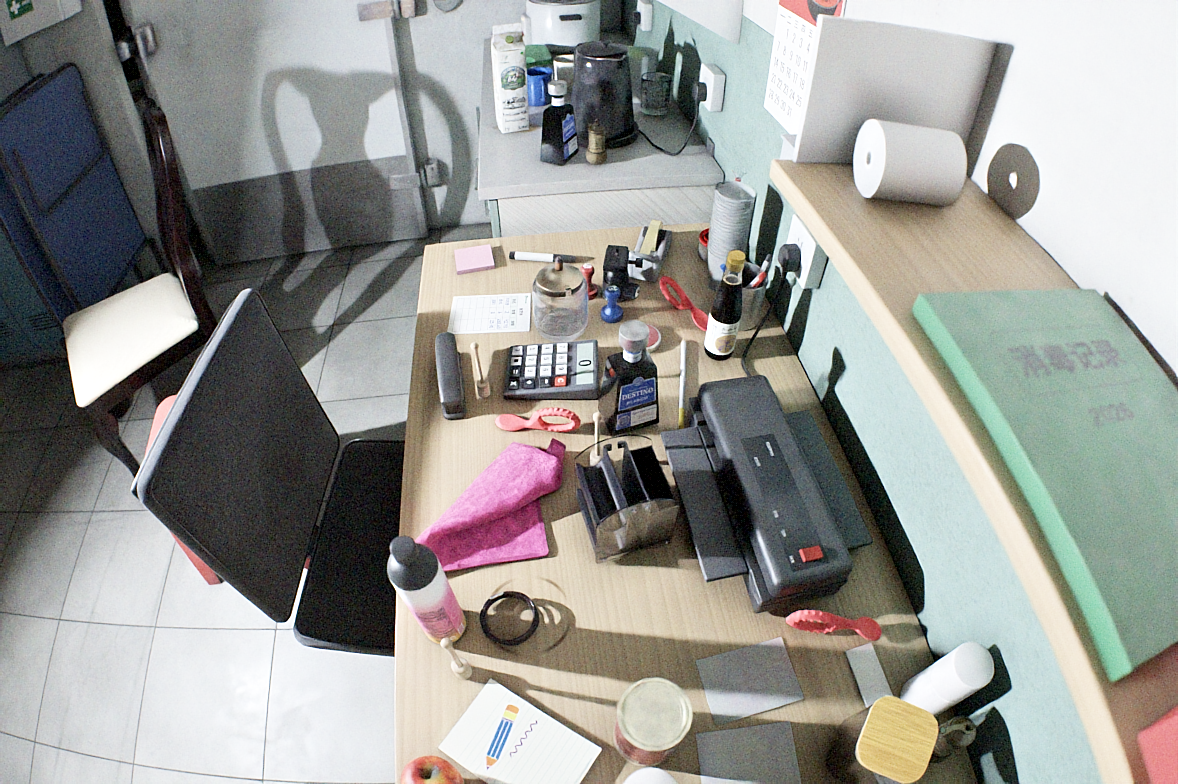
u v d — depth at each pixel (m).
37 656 1.204
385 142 2.251
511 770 0.563
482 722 0.600
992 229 0.464
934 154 0.439
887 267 0.416
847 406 0.862
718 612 0.705
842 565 0.659
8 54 1.412
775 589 0.654
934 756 0.533
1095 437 0.281
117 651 1.270
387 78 2.066
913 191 0.458
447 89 2.219
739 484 0.748
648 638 0.684
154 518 1.583
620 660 0.665
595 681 0.647
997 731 0.509
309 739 1.187
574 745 0.585
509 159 1.320
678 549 0.769
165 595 1.410
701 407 0.867
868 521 0.789
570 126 1.263
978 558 0.569
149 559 1.483
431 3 1.961
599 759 0.583
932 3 0.527
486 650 0.672
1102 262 0.383
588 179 1.250
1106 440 0.279
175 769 1.079
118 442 1.473
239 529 0.828
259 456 0.912
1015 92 0.445
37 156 1.425
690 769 0.572
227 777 1.091
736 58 1.112
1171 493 0.249
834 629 0.663
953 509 0.616
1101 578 0.220
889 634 0.671
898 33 0.442
